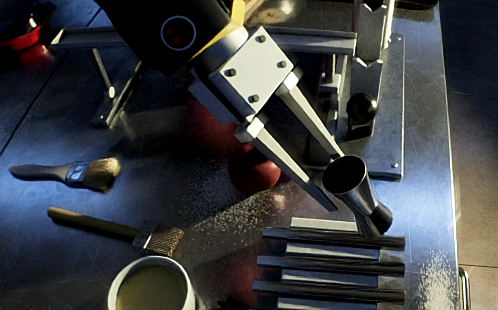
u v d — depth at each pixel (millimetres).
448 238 580
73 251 500
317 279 503
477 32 2311
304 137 633
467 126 1914
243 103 320
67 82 642
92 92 635
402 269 516
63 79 645
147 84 655
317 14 795
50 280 477
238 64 310
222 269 518
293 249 517
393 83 701
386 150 627
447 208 603
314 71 708
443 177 629
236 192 572
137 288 469
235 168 524
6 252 484
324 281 503
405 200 600
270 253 536
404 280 542
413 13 835
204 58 299
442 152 652
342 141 625
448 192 617
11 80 634
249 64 318
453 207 607
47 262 487
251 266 525
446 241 577
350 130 628
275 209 568
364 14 646
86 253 501
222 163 593
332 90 609
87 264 495
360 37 683
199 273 511
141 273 475
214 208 557
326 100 611
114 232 510
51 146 573
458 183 1746
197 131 616
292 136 632
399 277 521
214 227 543
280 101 664
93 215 528
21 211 515
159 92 648
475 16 2398
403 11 834
